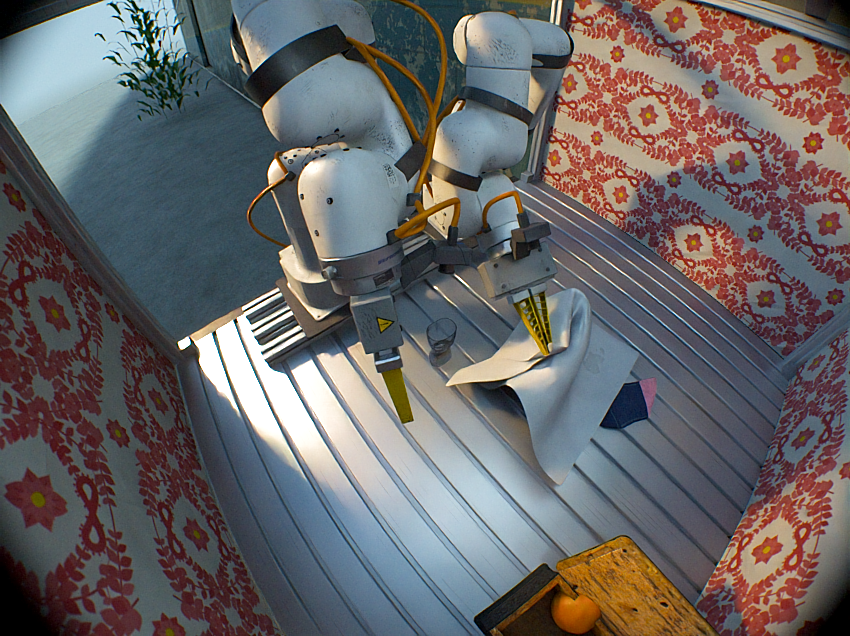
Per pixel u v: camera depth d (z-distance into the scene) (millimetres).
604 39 574
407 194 295
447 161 381
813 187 375
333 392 554
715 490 396
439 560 375
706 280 671
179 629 171
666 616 203
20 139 211
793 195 415
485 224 431
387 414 518
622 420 493
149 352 470
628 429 486
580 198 892
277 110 224
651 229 748
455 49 393
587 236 802
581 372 556
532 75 443
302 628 303
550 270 457
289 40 206
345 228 257
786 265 479
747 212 515
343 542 388
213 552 308
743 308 607
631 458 453
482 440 489
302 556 370
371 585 351
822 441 295
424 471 459
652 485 420
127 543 189
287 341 569
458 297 673
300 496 428
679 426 479
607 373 552
